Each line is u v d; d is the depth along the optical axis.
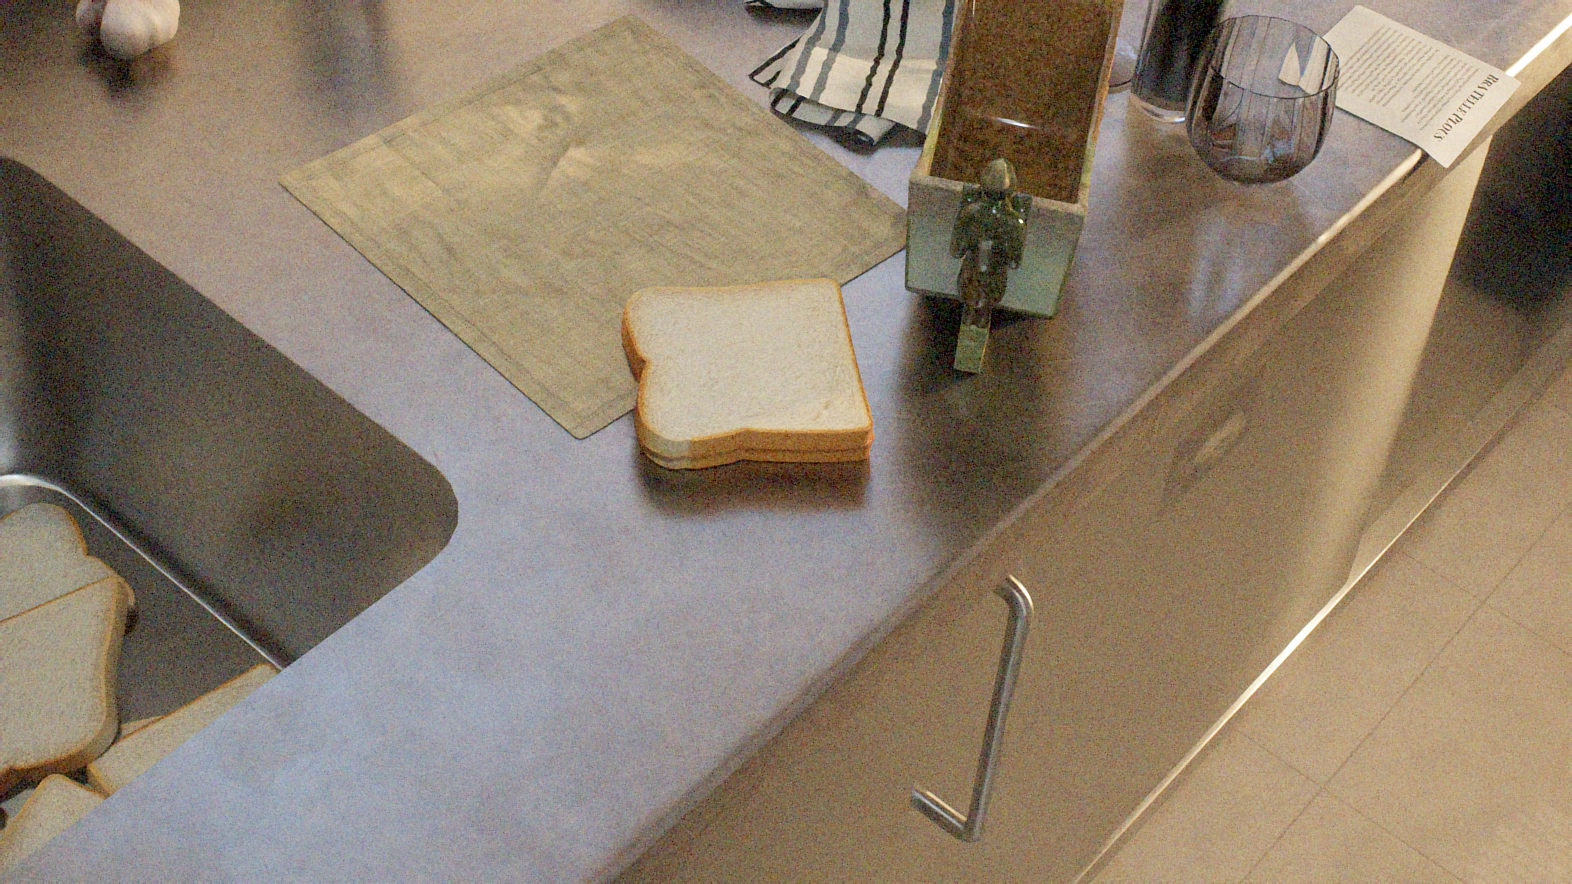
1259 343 1.438
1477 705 2.364
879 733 1.391
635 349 1.281
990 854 1.756
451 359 1.301
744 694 1.154
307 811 1.083
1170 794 2.058
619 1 1.553
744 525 1.233
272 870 1.059
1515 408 2.416
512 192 1.404
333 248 1.356
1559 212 2.274
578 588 1.192
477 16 1.527
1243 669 2.071
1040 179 1.417
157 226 1.356
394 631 1.162
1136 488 1.630
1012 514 1.258
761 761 1.145
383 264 1.349
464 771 1.107
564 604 1.184
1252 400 1.739
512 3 1.541
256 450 1.361
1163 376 1.344
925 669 1.401
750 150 1.453
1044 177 1.419
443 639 1.161
